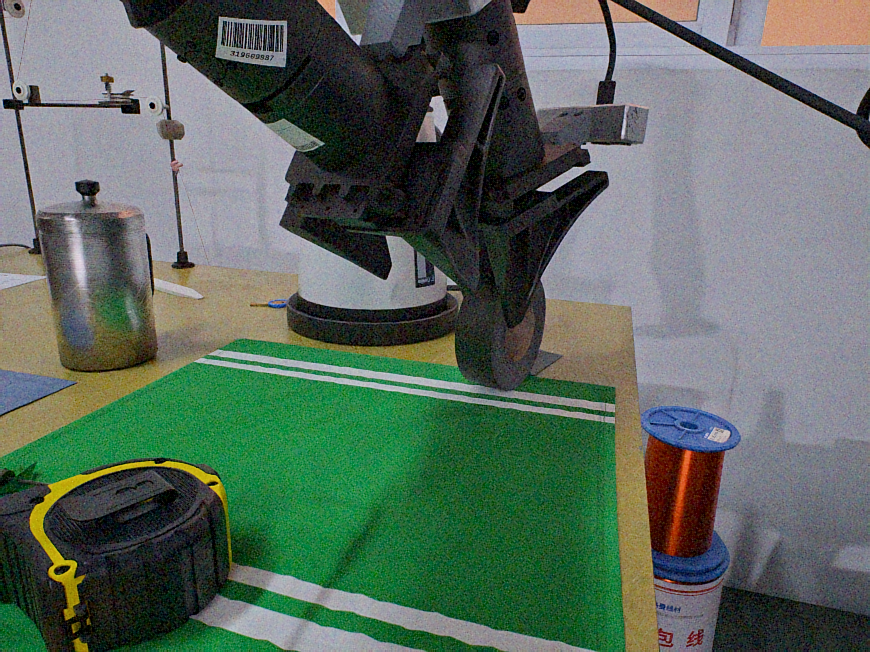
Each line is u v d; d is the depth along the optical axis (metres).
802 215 1.123
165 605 0.221
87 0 1.423
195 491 0.249
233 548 0.276
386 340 0.558
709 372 1.250
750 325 1.202
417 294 0.572
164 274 0.821
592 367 0.522
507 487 0.333
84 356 0.472
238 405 0.424
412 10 0.309
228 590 0.251
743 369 1.229
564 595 0.254
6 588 0.236
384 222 0.298
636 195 1.196
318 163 0.298
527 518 0.306
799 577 1.314
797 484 1.261
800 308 1.168
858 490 1.229
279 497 0.317
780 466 1.261
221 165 1.441
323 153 0.286
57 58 1.490
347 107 0.269
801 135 1.089
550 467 0.355
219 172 1.448
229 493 0.319
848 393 1.185
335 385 0.465
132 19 0.226
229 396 0.438
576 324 0.648
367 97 0.275
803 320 1.172
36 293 0.705
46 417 0.400
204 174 1.461
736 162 1.130
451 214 0.304
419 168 0.298
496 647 0.227
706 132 1.131
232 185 1.448
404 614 0.241
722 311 1.210
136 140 1.490
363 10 0.335
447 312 0.596
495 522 0.302
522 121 0.379
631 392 0.471
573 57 1.215
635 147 1.173
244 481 0.330
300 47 0.243
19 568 0.222
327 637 0.229
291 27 0.237
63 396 0.433
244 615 0.238
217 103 1.400
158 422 0.395
